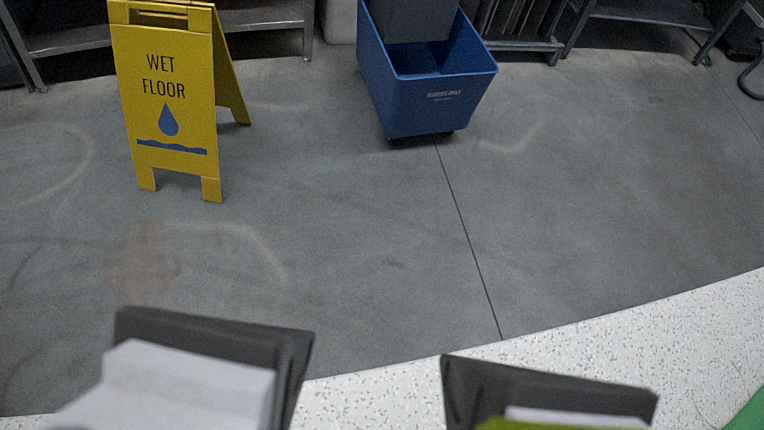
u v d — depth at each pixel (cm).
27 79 144.8
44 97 149.6
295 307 127.5
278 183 147.1
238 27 154.8
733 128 208.2
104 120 148.6
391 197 151.3
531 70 197.8
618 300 145.4
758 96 226.8
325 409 33.6
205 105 116.1
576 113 188.4
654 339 41.0
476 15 183.3
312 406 33.6
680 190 176.9
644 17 198.3
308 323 125.8
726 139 201.9
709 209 174.7
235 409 5.7
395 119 144.7
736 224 173.6
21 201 127.7
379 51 139.1
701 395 38.7
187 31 102.4
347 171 153.7
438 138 167.7
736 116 214.6
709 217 172.4
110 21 100.0
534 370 9.3
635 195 170.5
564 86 196.3
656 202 170.8
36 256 120.1
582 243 154.6
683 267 157.0
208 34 102.8
